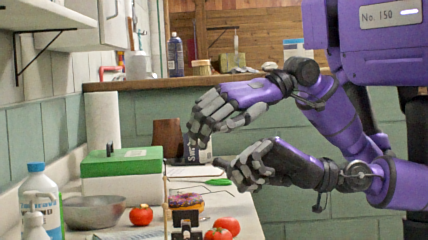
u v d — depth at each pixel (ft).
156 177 6.727
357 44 7.621
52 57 8.405
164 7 22.975
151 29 23.040
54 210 5.002
